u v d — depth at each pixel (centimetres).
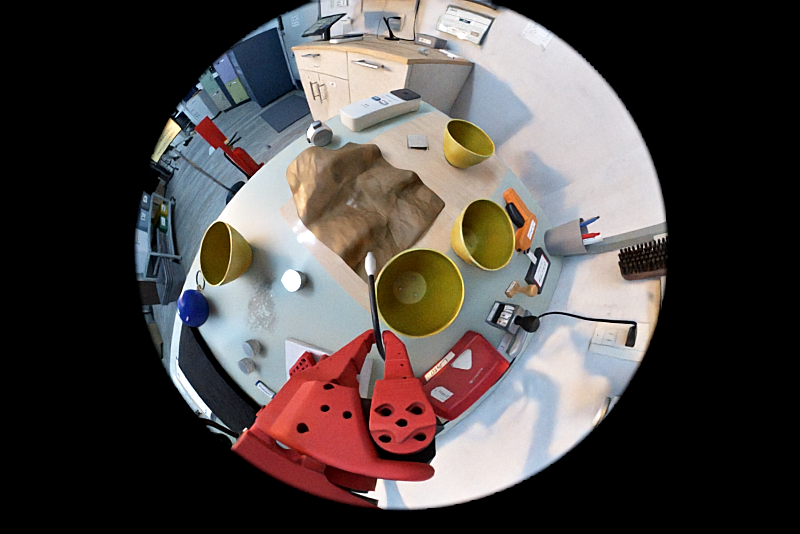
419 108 30.1
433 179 26.1
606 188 21.4
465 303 23.5
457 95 53.4
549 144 41.4
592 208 26.9
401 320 17.6
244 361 13.6
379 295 16.5
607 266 15.6
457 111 63.6
